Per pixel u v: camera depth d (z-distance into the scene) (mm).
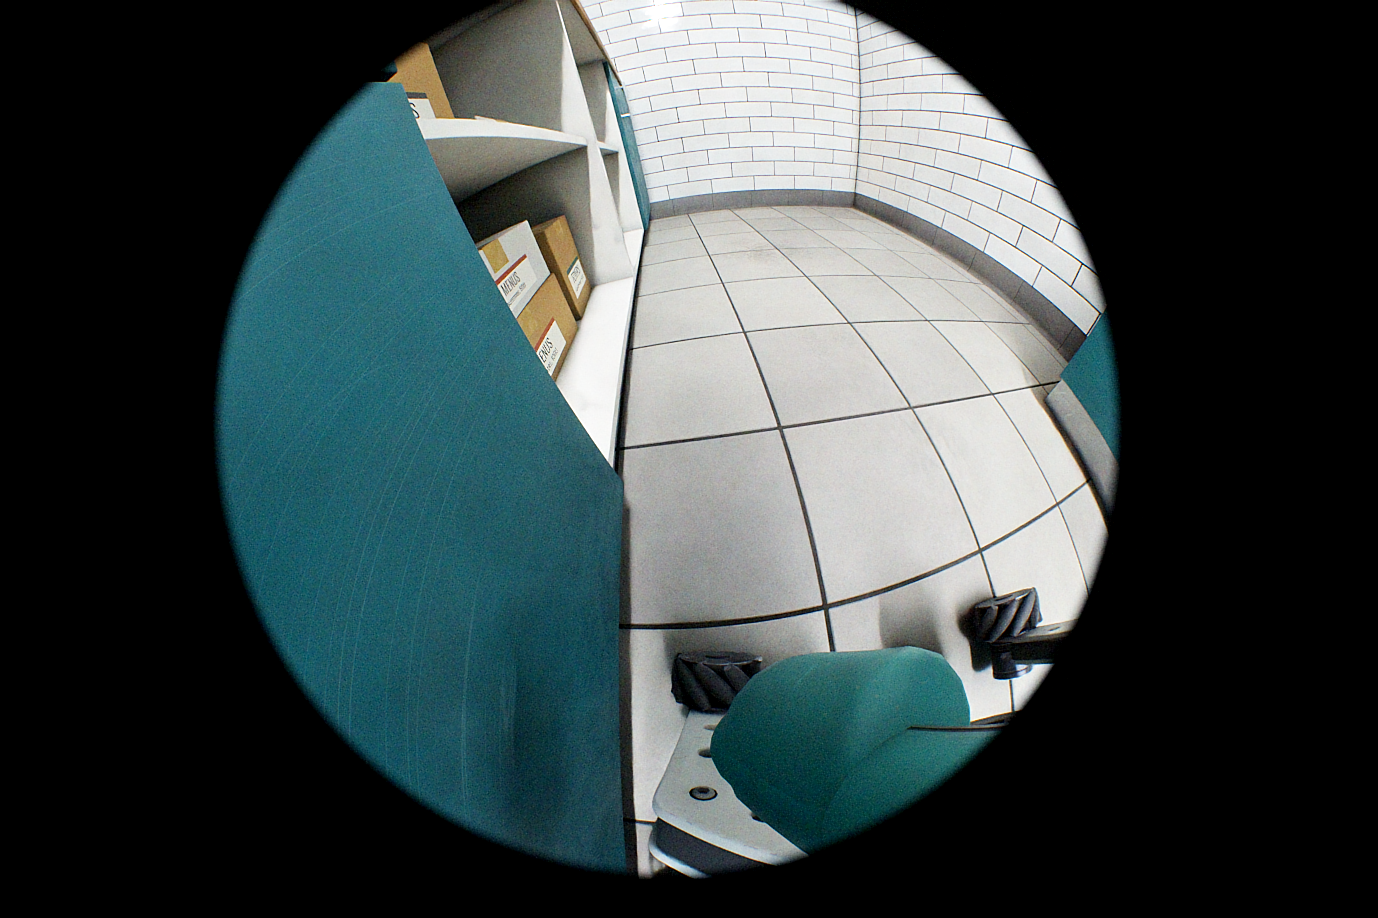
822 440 436
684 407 536
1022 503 252
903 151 792
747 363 580
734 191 1495
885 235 1044
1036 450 286
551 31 192
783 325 644
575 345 534
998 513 265
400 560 63
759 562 342
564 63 260
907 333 558
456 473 98
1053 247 289
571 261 561
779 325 647
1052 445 272
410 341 79
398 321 72
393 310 69
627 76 870
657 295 850
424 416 85
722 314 715
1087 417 198
